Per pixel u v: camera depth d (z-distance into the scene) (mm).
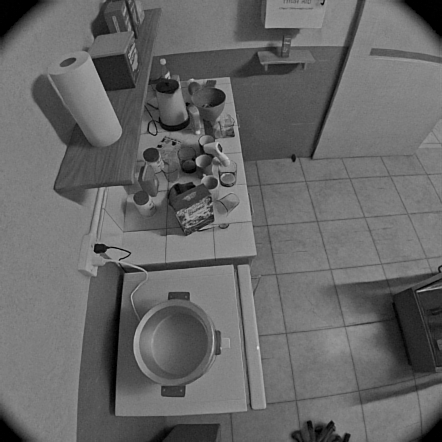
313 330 1610
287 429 1352
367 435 1298
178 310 824
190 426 1325
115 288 973
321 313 1657
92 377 724
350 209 2021
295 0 1090
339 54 1460
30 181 547
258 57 1471
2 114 457
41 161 589
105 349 834
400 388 1405
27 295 508
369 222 1959
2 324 427
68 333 640
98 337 798
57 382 561
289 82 1632
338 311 1657
